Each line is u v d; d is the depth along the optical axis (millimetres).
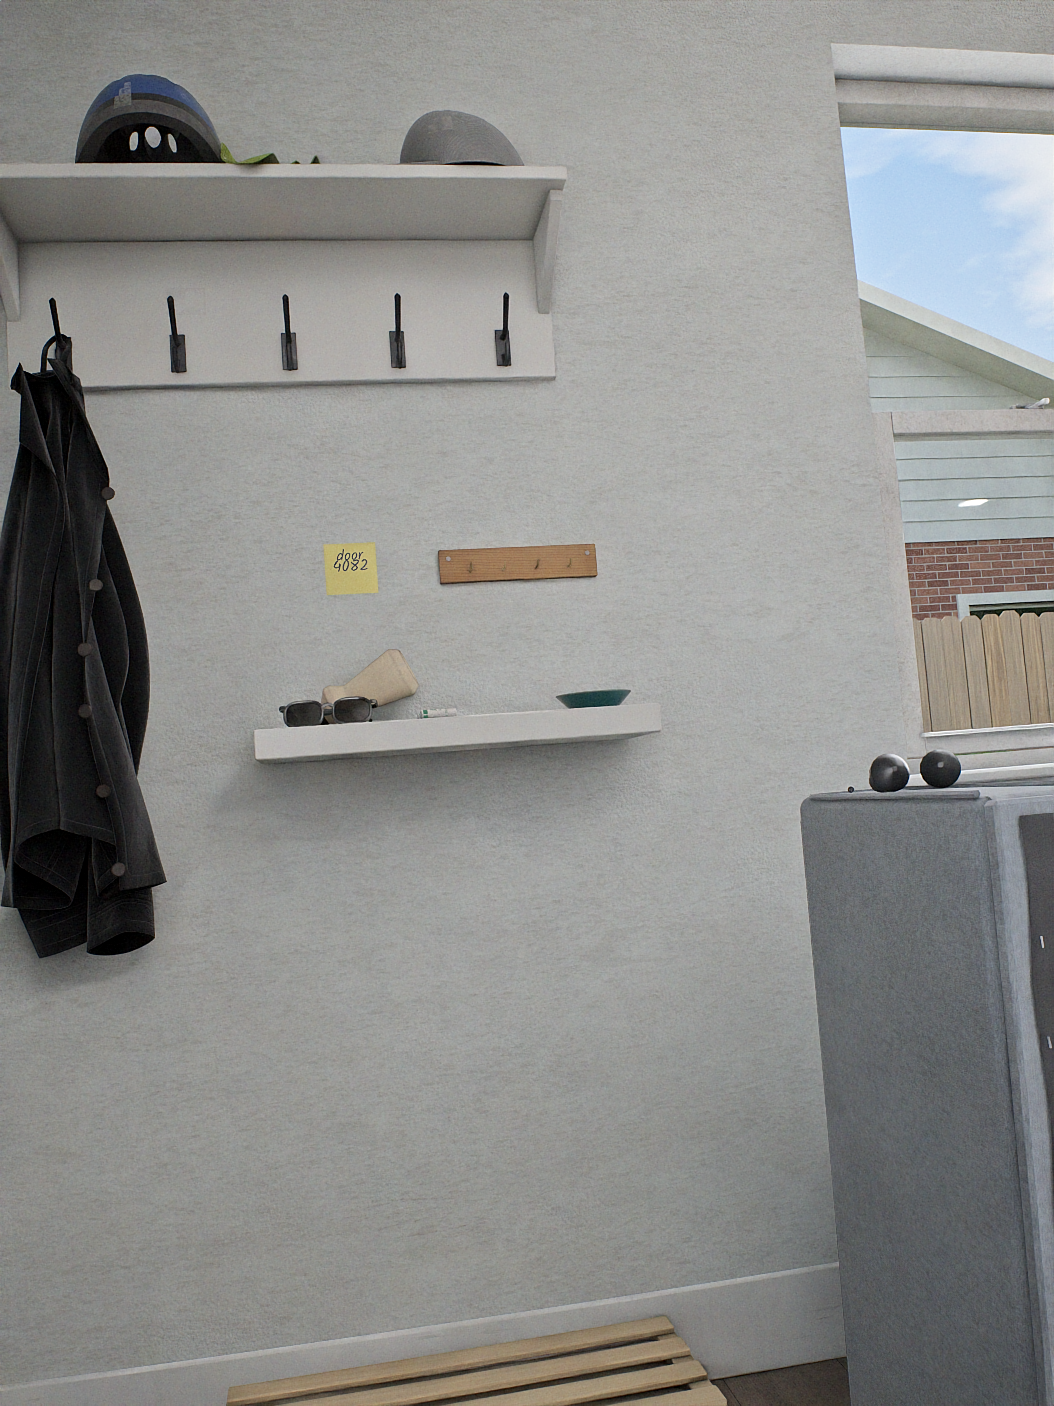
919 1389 1214
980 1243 1079
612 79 1889
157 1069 1650
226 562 1724
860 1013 1308
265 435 1749
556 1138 1735
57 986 1637
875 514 1902
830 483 1893
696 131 1905
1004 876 1022
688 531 1846
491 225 1768
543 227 1733
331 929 1706
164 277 1725
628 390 1849
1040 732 2030
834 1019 1383
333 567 1749
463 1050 1723
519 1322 1690
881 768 1288
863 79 2073
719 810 1817
